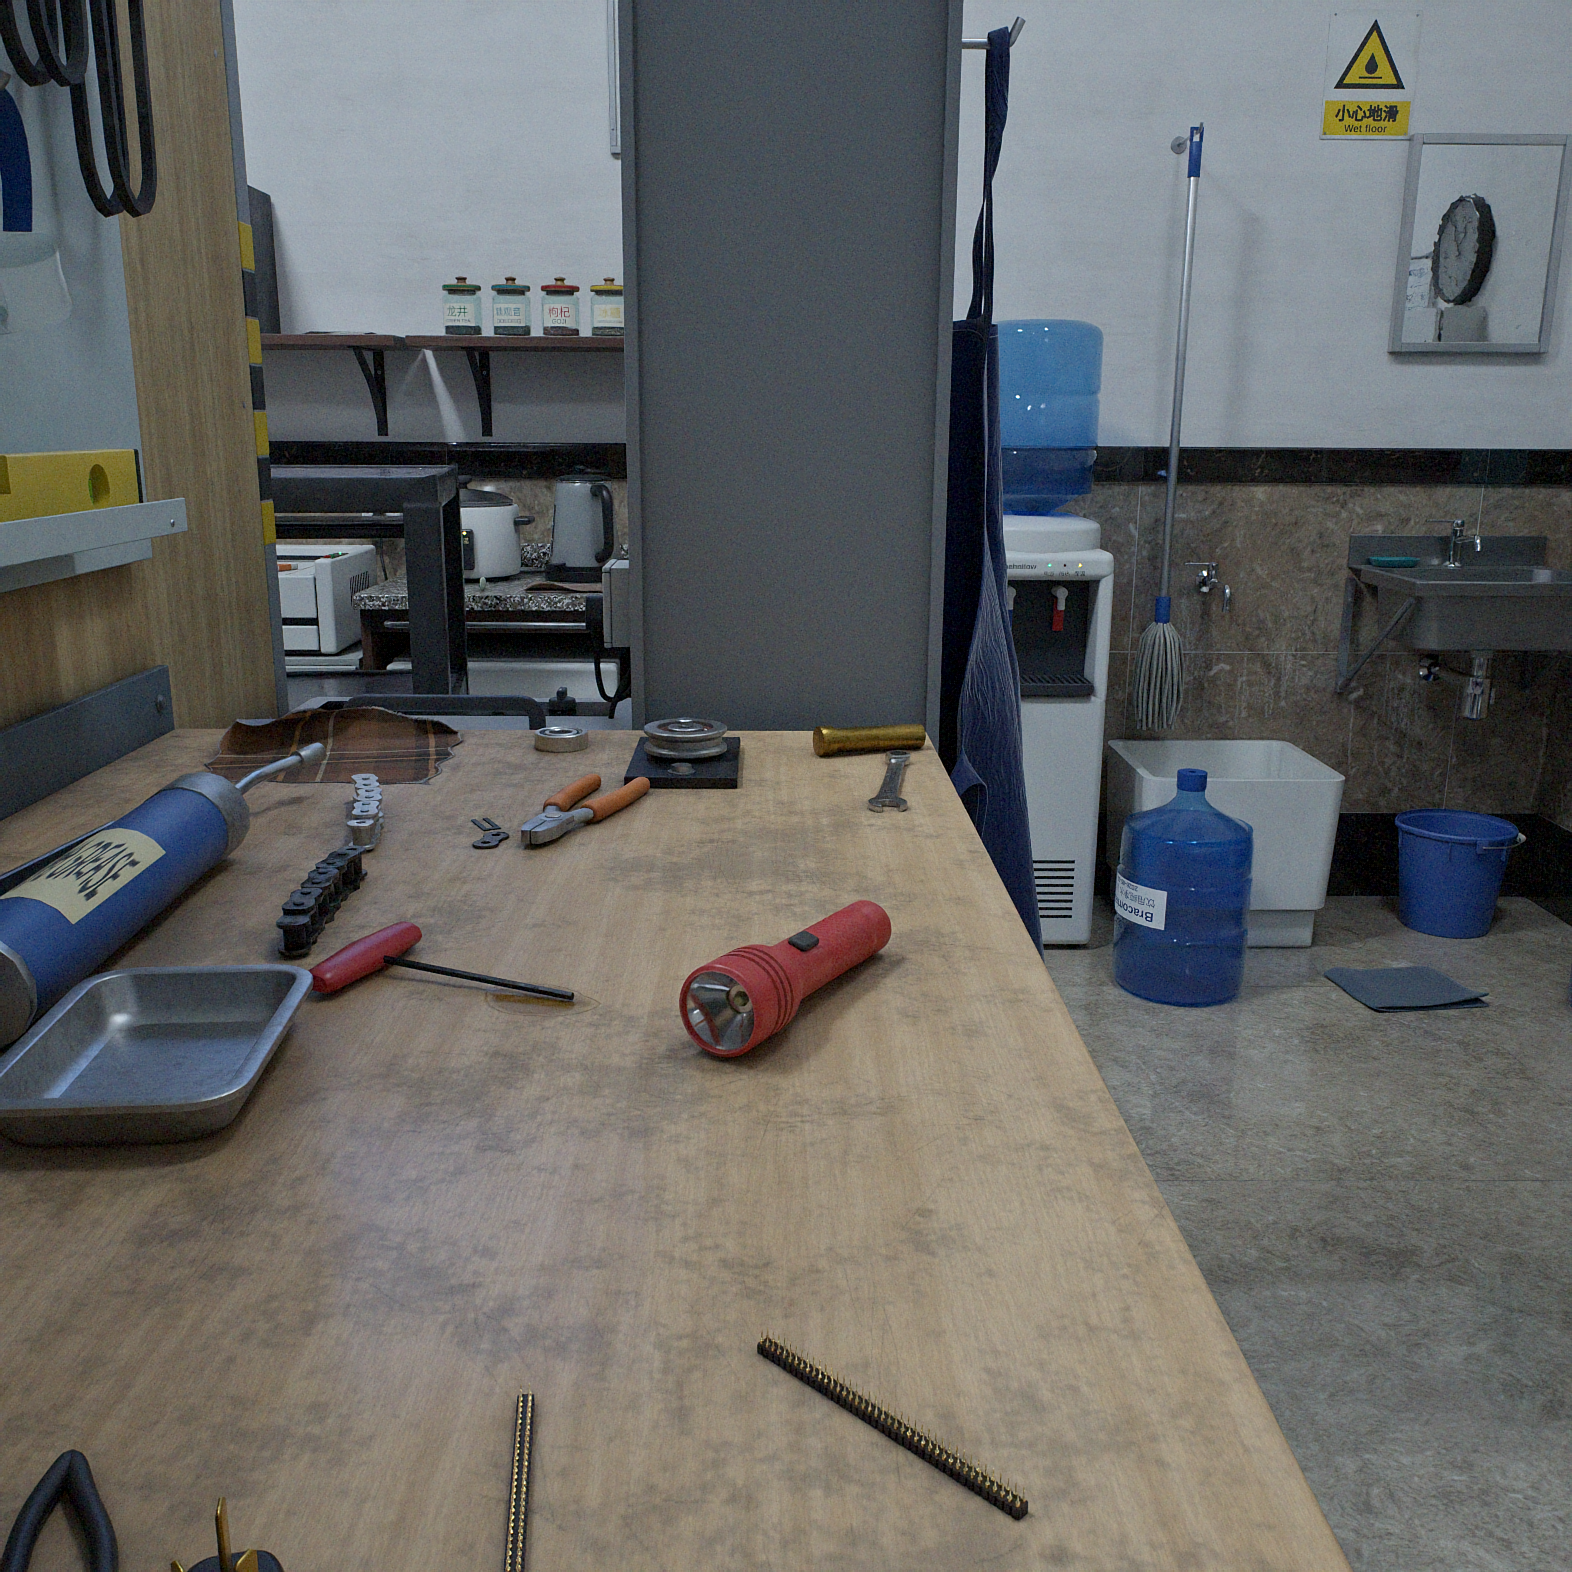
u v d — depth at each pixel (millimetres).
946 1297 489
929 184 1310
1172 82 3181
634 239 1307
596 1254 513
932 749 1300
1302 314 3305
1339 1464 1651
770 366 1347
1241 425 3364
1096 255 3268
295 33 3138
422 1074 652
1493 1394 1771
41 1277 497
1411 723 3523
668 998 739
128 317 1306
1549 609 3097
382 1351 459
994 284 3281
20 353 1075
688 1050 679
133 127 1315
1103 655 3074
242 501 1592
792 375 1349
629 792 1099
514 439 3354
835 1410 433
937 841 1017
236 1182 560
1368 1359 1836
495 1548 380
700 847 999
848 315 1337
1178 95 3188
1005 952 806
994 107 1411
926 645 1413
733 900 890
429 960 789
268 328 3192
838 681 1421
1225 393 3346
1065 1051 680
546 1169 571
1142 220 3251
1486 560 3416
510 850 989
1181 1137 2401
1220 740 3505
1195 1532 387
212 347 1504
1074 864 3184
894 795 1119
